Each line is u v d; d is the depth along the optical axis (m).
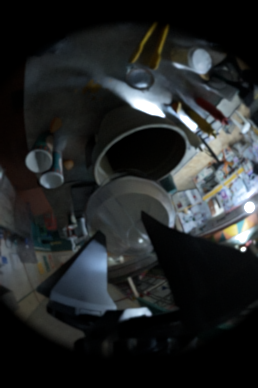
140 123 0.164
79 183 0.604
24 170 1.149
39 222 3.151
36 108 0.156
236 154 2.461
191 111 0.336
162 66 0.154
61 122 0.249
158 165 0.375
